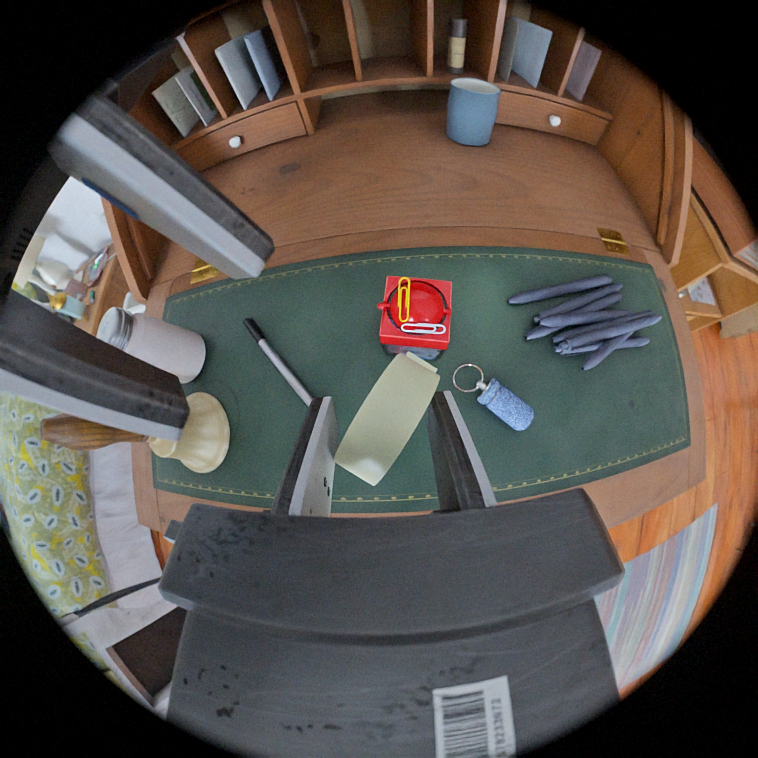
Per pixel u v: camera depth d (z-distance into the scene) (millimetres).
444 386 210
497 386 184
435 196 248
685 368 182
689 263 284
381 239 242
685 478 159
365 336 223
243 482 210
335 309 231
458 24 125
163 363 185
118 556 680
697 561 572
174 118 203
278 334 232
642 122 136
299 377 223
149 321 165
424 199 248
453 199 245
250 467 212
